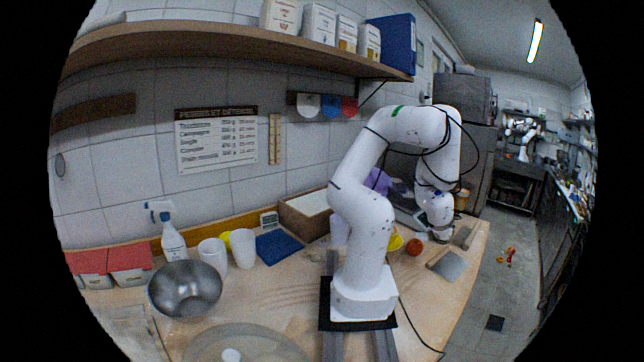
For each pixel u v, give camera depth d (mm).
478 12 1367
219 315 398
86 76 285
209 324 362
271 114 787
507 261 1553
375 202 356
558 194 1339
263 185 841
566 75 1337
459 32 2037
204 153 643
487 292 1261
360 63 701
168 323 316
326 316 398
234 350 213
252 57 640
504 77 2802
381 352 302
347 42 772
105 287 287
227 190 735
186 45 413
